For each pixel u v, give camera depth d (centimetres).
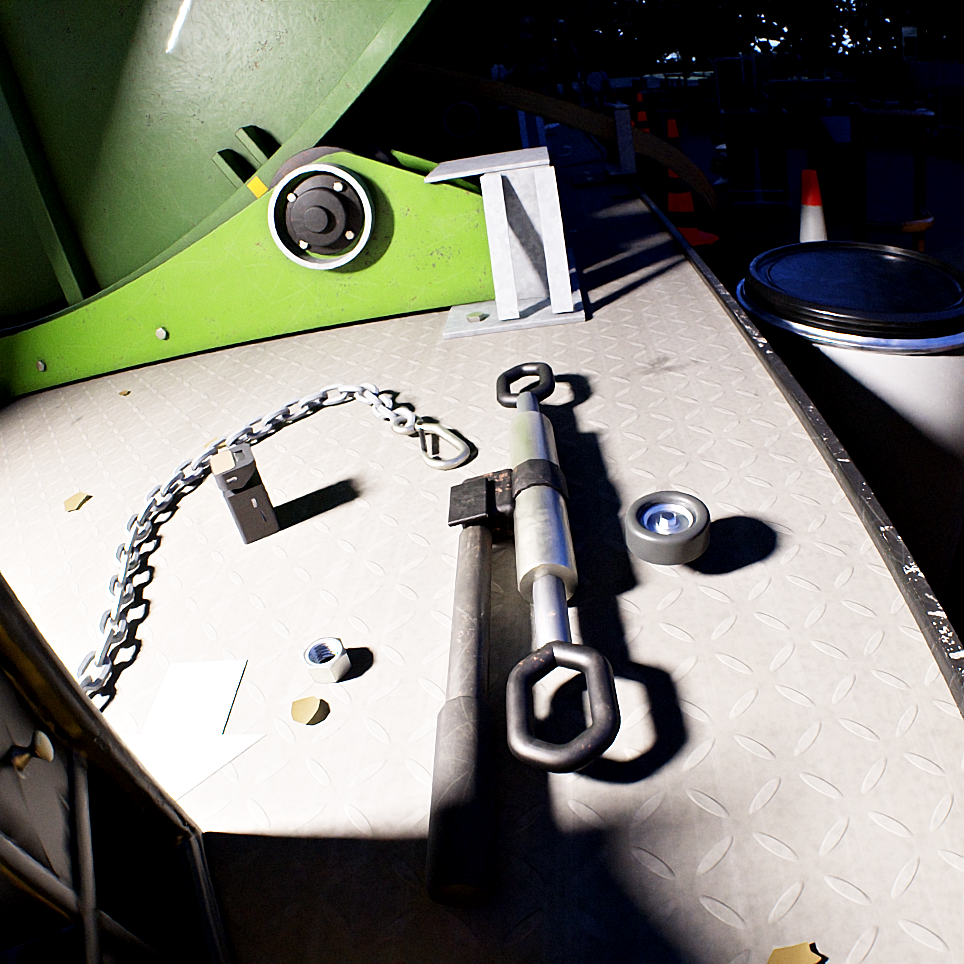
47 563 63.3
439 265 99.5
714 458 59.3
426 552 55.0
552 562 44.8
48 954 18.4
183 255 99.6
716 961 25.4
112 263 110.7
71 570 61.4
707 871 29.5
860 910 25.5
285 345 105.6
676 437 63.2
